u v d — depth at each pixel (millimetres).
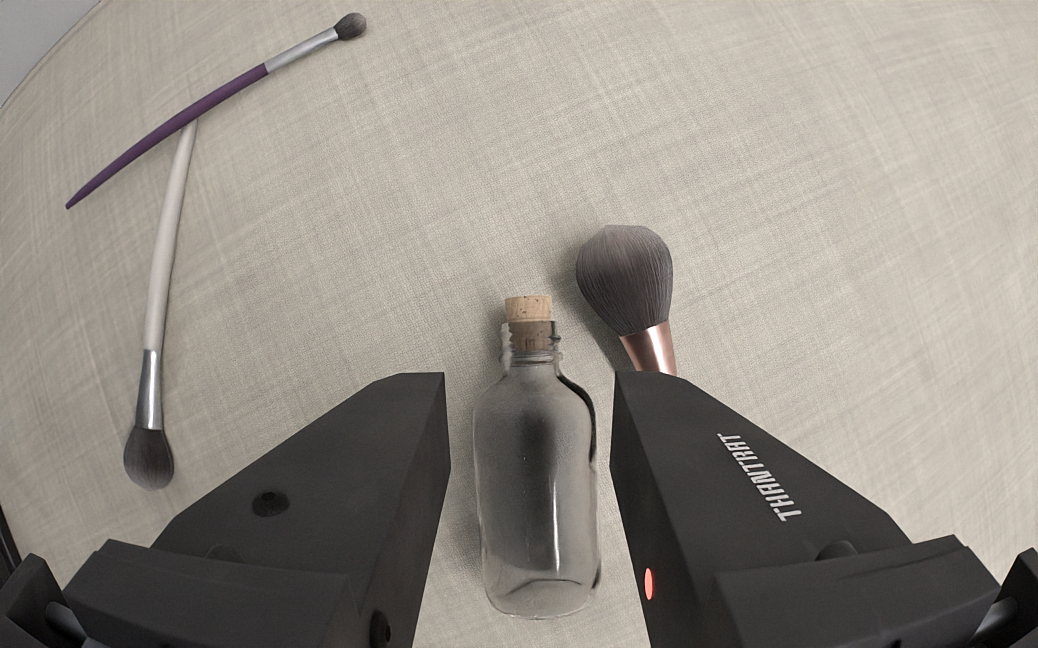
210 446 196
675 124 197
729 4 199
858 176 197
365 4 200
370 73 199
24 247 199
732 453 86
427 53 199
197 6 201
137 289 198
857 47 198
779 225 196
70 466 196
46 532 195
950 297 195
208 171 198
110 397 197
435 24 199
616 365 195
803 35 198
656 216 197
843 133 197
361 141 198
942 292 195
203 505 71
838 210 196
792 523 68
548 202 197
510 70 198
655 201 197
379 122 198
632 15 199
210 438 196
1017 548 191
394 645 67
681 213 197
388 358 196
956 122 197
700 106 198
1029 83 197
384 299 197
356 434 94
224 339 197
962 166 196
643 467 89
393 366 196
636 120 198
